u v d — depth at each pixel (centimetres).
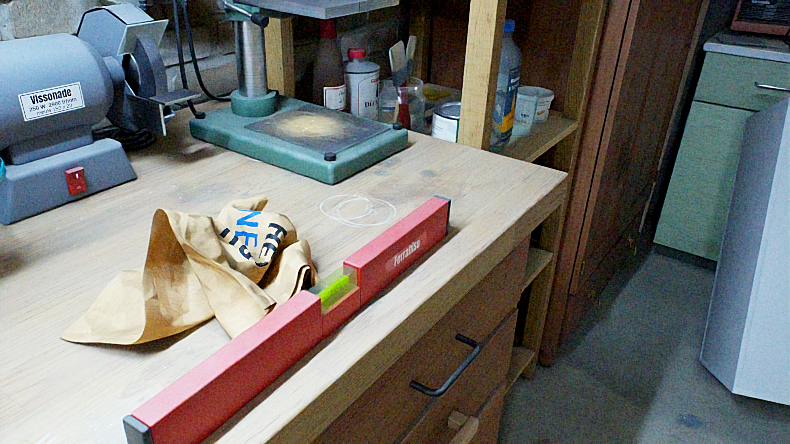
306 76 134.4
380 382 59.3
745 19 210.5
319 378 49.5
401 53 109.1
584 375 182.4
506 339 91.3
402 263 62.9
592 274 181.3
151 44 77.9
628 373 183.9
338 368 50.7
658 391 177.7
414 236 63.4
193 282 55.4
